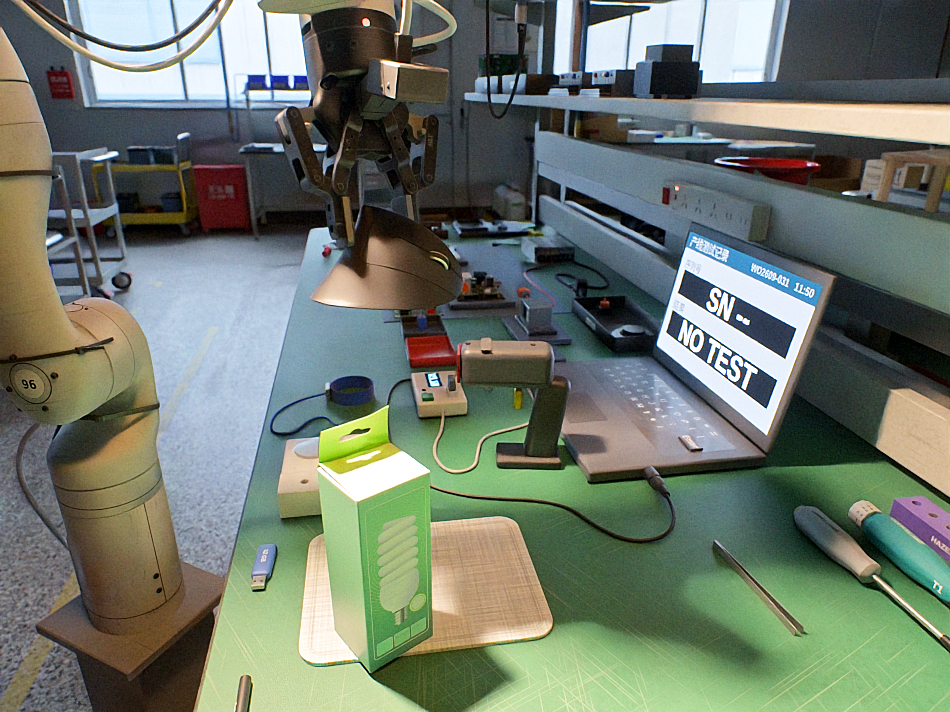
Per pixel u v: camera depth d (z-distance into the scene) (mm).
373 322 1302
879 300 788
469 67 6152
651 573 630
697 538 680
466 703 496
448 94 6208
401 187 542
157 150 5574
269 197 6272
